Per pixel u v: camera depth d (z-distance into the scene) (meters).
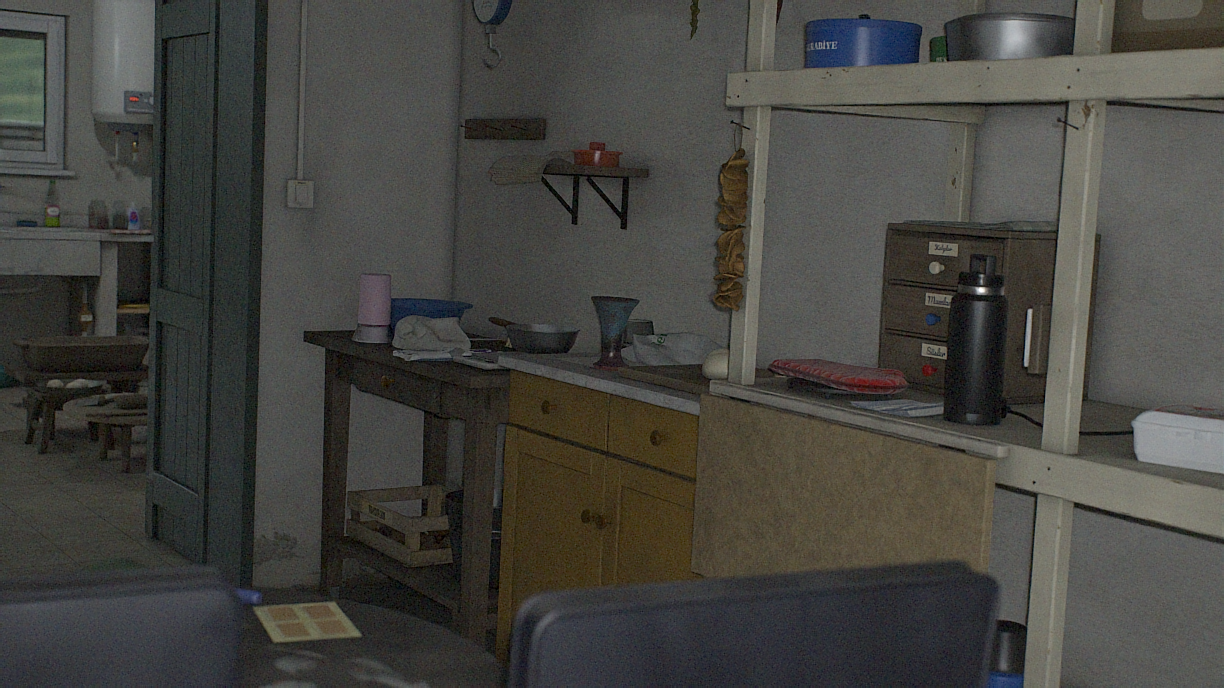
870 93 2.518
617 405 3.342
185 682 1.085
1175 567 2.739
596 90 4.218
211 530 4.807
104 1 8.624
